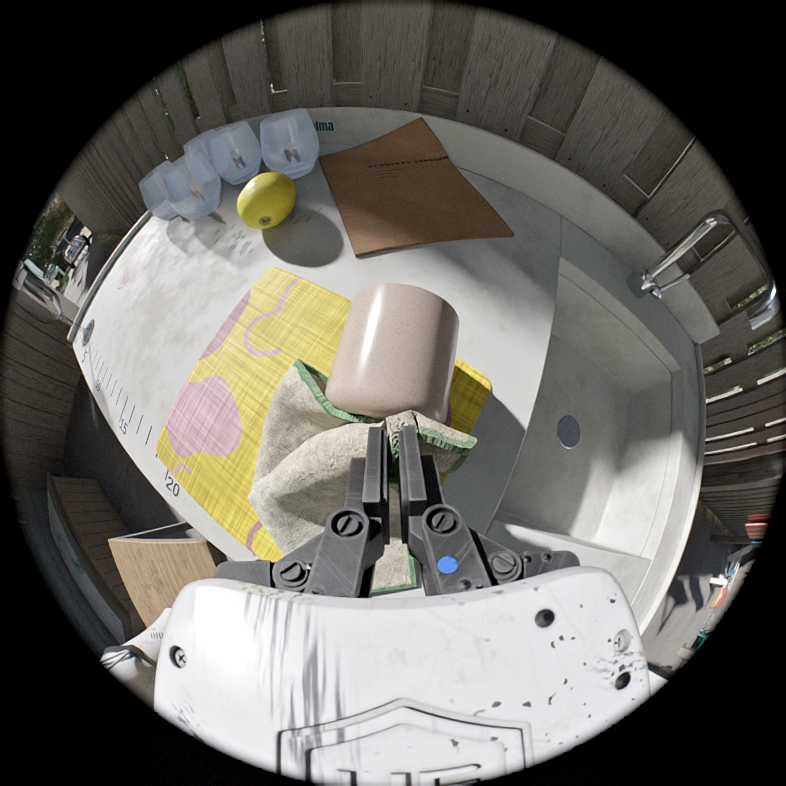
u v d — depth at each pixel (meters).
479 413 0.213
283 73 0.209
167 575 0.231
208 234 0.258
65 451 0.867
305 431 0.188
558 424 0.378
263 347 0.218
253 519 0.182
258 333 0.221
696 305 0.211
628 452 0.351
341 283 0.239
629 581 0.169
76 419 0.967
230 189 0.288
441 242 0.258
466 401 0.214
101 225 1.238
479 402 0.215
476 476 0.202
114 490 0.908
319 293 0.233
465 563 0.052
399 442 0.095
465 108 0.257
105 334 0.216
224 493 0.185
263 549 0.176
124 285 0.239
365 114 0.247
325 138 0.314
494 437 0.210
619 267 0.286
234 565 0.054
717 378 0.339
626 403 0.396
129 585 0.200
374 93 0.267
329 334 0.223
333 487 0.148
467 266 0.251
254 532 0.179
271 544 0.178
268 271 0.238
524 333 0.236
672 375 0.276
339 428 0.141
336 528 0.065
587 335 0.370
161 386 0.205
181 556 0.247
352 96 0.289
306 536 0.170
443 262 0.251
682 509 0.191
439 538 0.060
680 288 0.222
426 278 0.244
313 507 0.168
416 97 0.261
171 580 0.230
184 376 0.209
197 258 0.247
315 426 0.185
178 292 0.233
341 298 0.232
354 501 0.078
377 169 0.291
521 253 0.264
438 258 0.252
